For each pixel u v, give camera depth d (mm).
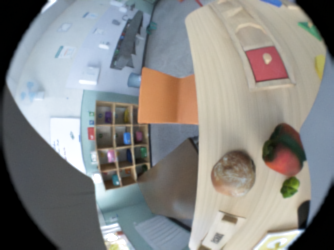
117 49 1513
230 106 186
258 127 142
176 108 669
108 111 1446
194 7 943
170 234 778
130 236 687
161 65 1545
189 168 575
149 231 815
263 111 134
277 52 79
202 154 233
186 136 1150
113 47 1453
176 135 1267
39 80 432
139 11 1338
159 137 1528
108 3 945
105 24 1170
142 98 521
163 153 1454
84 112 1171
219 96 204
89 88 1219
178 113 674
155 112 574
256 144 143
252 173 116
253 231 75
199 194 227
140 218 1173
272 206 76
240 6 92
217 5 140
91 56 1156
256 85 130
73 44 799
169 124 1366
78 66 1007
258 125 142
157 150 1566
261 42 105
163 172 761
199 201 224
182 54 1198
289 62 71
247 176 113
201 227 197
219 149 202
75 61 940
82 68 991
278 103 109
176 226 951
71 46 782
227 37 168
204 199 213
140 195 1722
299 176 51
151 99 555
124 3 1187
